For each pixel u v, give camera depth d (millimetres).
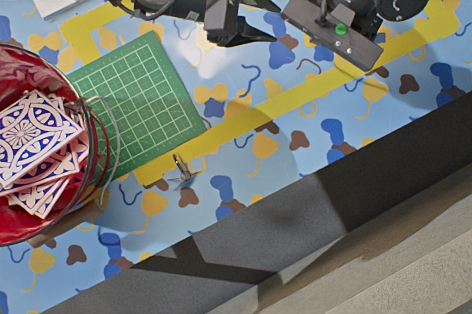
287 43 1081
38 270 1057
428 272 1091
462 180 1611
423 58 1079
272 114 1073
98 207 937
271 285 1645
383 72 1078
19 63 900
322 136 1071
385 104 1074
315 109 1074
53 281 1056
